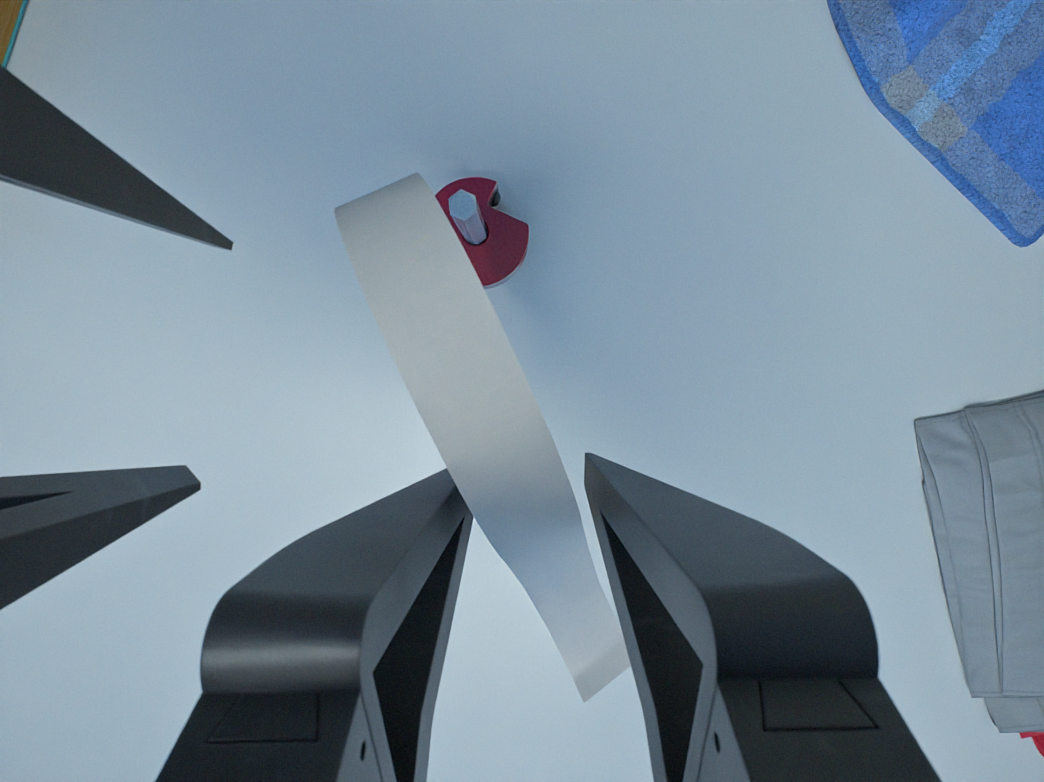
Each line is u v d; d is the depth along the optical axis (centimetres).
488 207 25.5
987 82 27.3
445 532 11.0
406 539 9.0
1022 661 28.9
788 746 6.1
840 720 6.3
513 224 25.6
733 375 29.2
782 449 29.6
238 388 29.3
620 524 11.0
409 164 28.1
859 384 29.2
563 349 29.0
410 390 10.0
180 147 28.0
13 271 28.6
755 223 28.4
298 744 6.3
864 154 28.0
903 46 26.4
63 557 8.5
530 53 27.5
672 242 28.5
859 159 28.0
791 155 28.0
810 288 28.7
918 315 28.8
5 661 30.9
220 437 29.5
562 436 29.5
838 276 28.6
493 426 10.3
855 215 28.3
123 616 30.6
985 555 28.7
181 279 28.7
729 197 28.2
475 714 31.2
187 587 30.4
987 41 27.1
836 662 6.7
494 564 30.3
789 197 28.2
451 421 10.2
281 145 28.0
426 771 10.1
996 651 29.5
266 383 29.2
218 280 28.7
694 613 7.3
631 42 27.5
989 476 28.2
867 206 28.3
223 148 28.0
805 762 6.0
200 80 27.7
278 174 28.1
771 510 29.9
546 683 31.0
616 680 31.0
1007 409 28.7
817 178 28.1
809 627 6.8
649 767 31.5
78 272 28.6
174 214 8.8
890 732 6.2
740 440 29.5
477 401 10.2
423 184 11.7
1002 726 29.8
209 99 27.8
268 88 27.7
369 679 7.1
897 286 28.7
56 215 28.3
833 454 29.6
